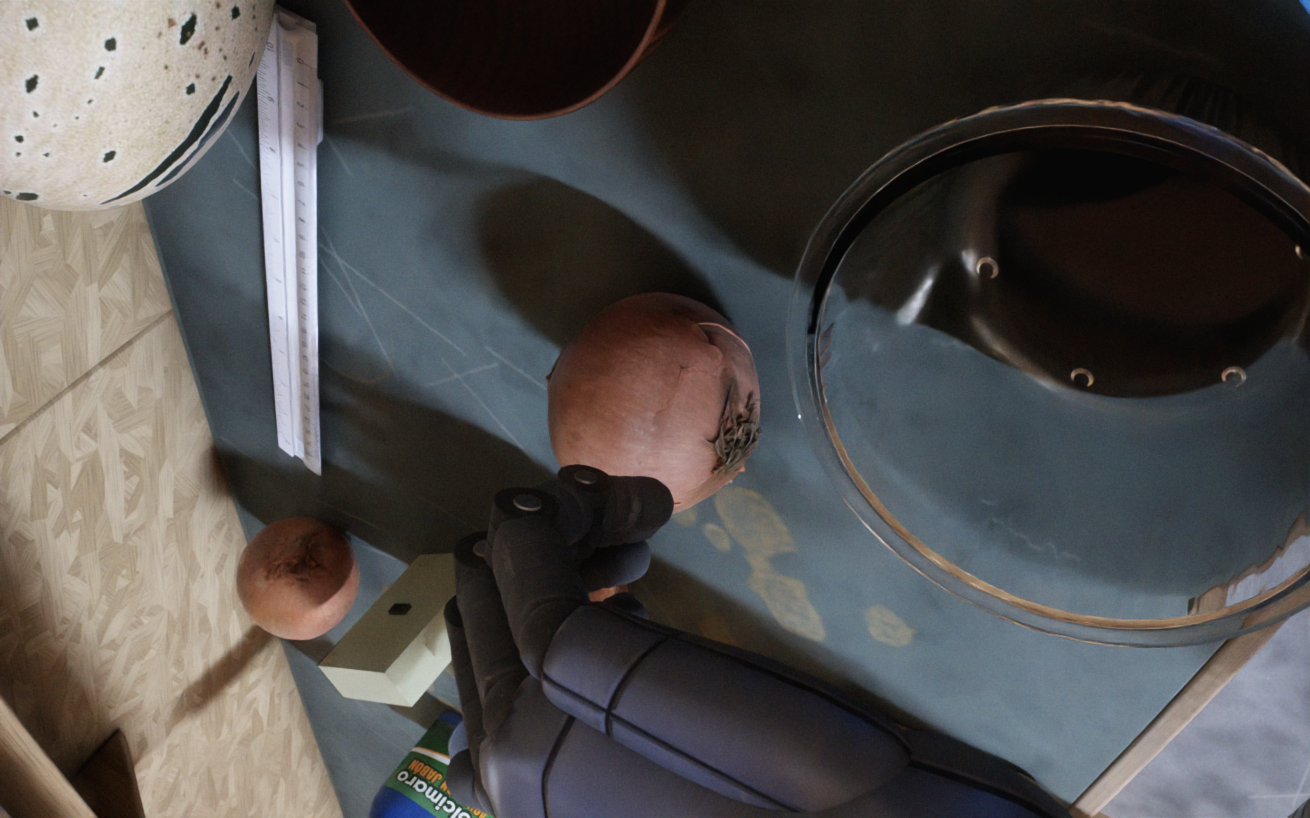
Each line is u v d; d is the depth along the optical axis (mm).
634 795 171
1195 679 350
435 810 684
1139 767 396
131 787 673
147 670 701
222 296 525
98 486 580
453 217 395
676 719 164
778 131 296
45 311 487
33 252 464
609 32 270
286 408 556
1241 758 1488
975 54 248
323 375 524
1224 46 213
